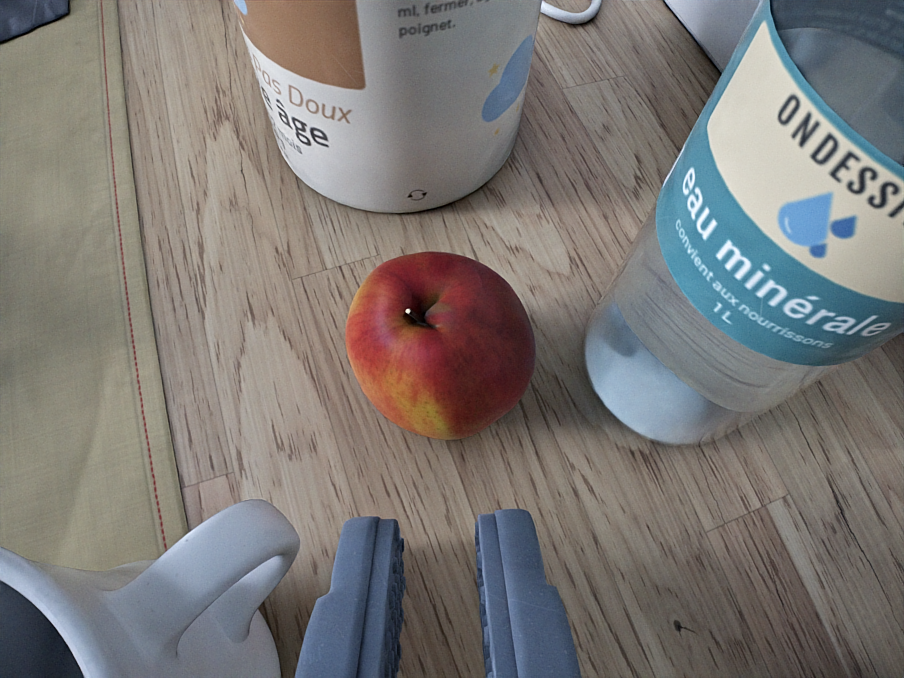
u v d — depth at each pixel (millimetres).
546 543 218
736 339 149
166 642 117
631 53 332
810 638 205
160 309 253
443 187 264
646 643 204
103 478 221
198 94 307
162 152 290
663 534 221
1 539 208
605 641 204
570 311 260
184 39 326
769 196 114
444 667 199
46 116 298
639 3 353
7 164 284
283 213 276
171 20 333
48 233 267
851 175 96
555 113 309
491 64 213
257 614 191
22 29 325
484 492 226
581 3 350
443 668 199
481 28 194
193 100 305
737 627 207
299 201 279
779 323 135
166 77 312
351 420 236
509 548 100
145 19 333
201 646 145
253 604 166
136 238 267
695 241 142
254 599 166
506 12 196
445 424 190
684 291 154
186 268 262
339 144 236
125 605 116
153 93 307
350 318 196
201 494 221
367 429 234
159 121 298
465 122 233
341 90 208
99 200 275
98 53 319
